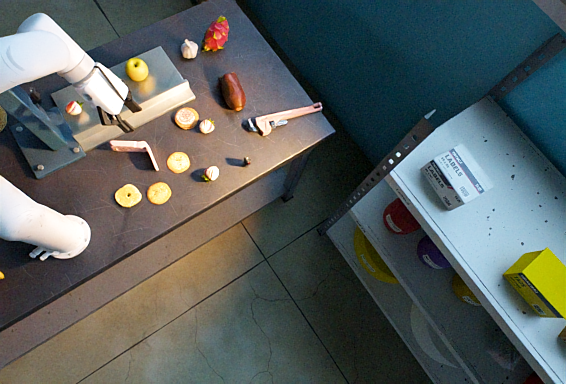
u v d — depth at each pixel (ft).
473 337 4.374
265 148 3.883
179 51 4.145
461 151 3.326
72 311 5.123
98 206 3.506
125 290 5.283
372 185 3.869
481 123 3.765
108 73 2.894
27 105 2.960
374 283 5.801
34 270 3.269
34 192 3.483
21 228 2.470
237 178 3.745
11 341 4.934
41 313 5.075
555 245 3.424
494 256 3.325
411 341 5.586
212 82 4.064
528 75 3.443
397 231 4.471
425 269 4.572
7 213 2.413
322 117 4.074
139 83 3.920
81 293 5.208
